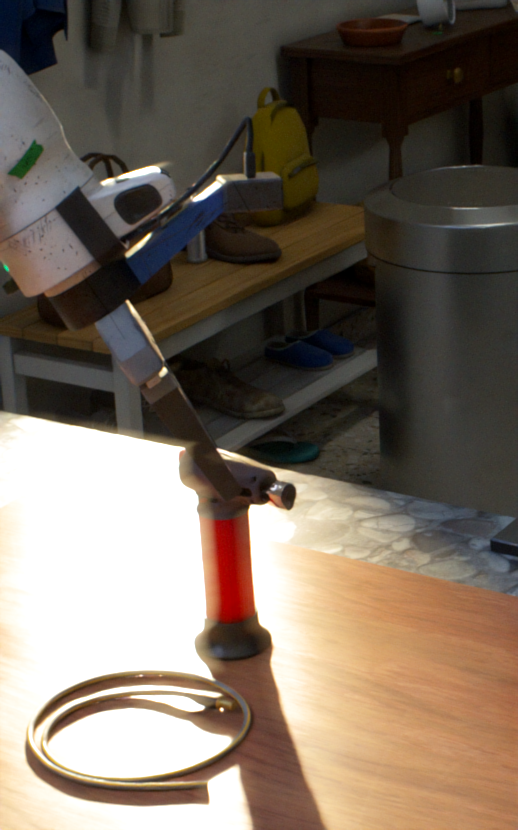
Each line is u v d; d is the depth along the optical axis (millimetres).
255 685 1416
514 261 3481
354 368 4214
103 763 1315
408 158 4872
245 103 4182
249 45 4146
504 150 5334
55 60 3471
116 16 3621
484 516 1693
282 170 4057
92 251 1298
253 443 4130
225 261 3864
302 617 1514
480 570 1597
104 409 3782
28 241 1288
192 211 1340
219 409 3974
